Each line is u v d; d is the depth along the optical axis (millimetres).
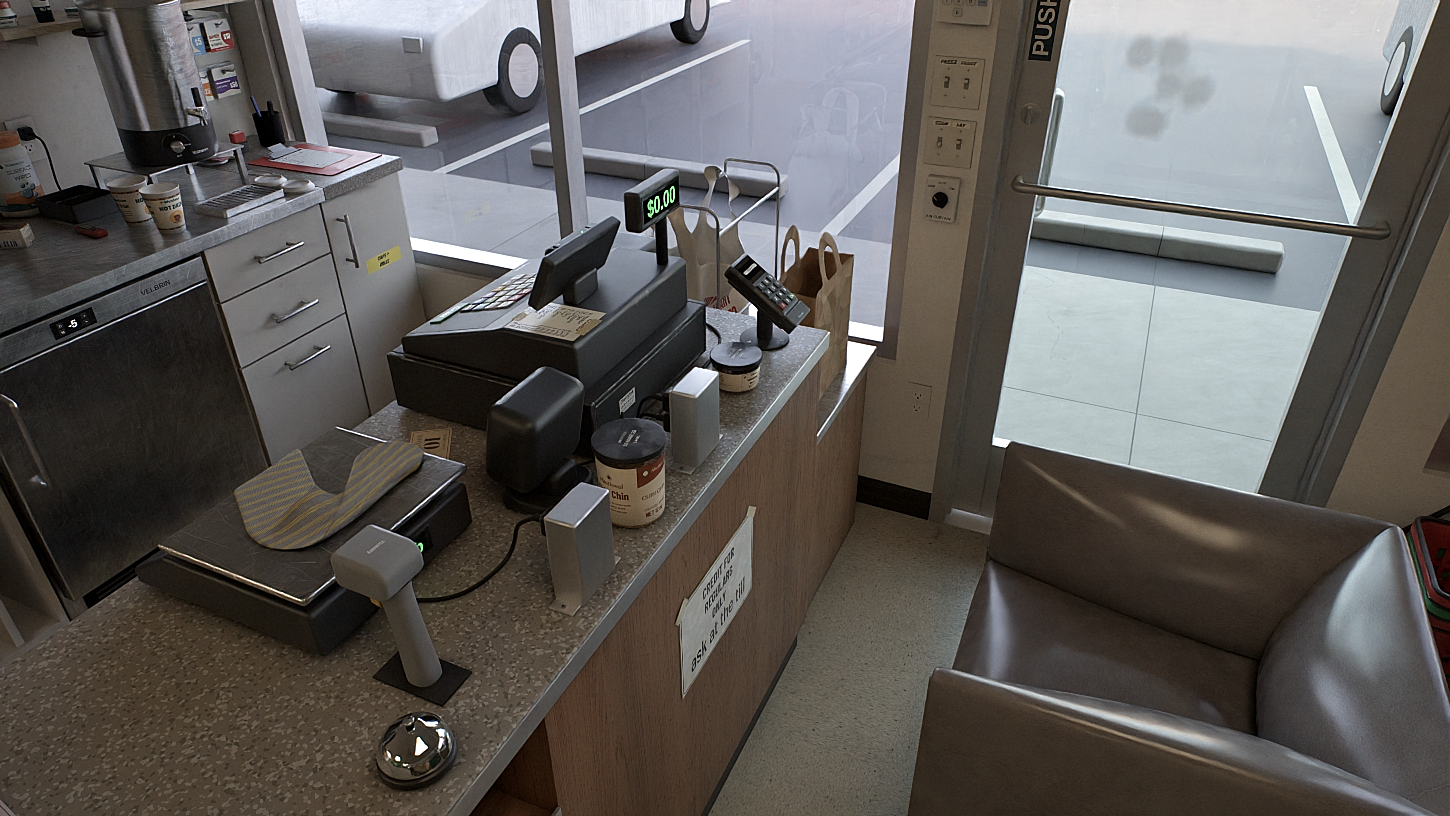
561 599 1216
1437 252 1920
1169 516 1708
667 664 1483
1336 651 1438
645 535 1332
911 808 1492
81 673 1113
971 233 2312
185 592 1187
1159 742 1236
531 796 1243
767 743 2102
